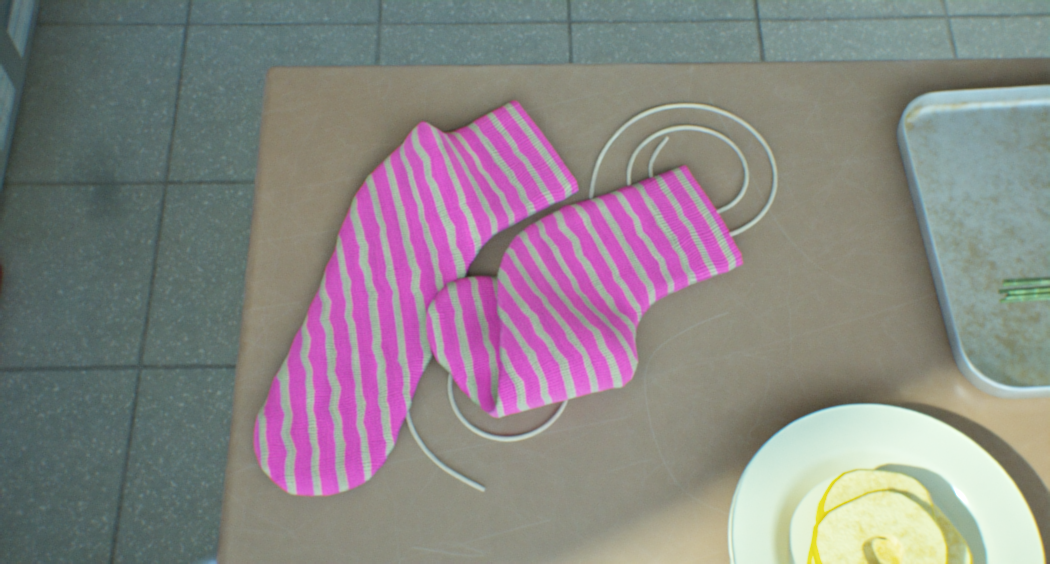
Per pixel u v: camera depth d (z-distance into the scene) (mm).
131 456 1692
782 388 781
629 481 750
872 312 808
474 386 766
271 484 746
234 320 1792
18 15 1943
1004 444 766
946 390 782
